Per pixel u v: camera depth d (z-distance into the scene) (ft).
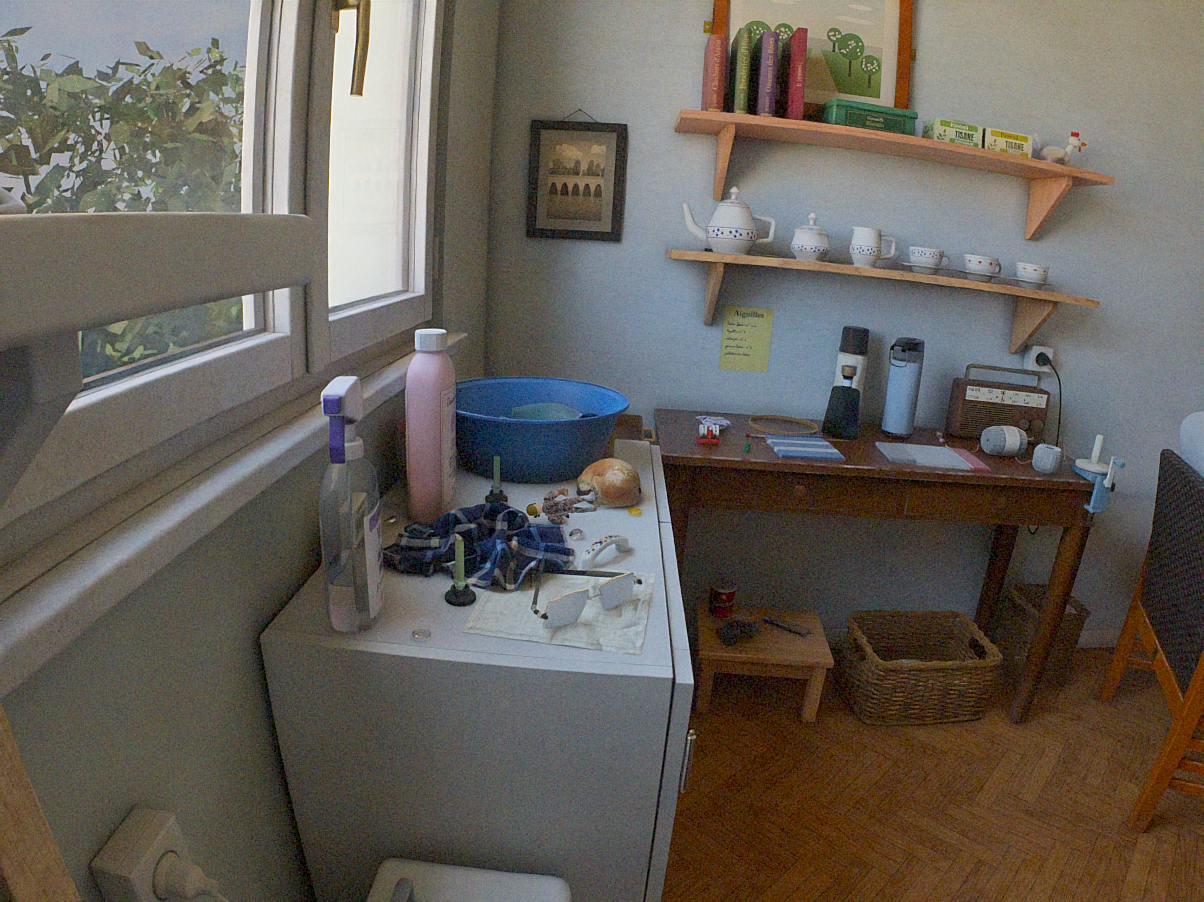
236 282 0.493
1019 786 4.882
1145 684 6.128
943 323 5.992
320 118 2.444
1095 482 4.903
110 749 1.438
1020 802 4.706
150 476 1.806
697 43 5.406
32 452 0.493
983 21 5.186
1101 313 5.875
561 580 2.768
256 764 2.235
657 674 2.198
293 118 2.290
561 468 3.809
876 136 4.908
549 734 2.270
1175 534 4.692
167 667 1.719
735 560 6.720
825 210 5.765
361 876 2.538
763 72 4.954
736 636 5.770
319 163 2.499
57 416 0.484
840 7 5.212
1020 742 5.416
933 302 5.944
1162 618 4.831
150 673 1.636
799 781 5.071
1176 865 3.907
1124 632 5.701
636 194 5.797
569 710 2.238
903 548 6.627
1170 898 3.658
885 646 6.496
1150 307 5.823
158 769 1.640
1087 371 6.043
